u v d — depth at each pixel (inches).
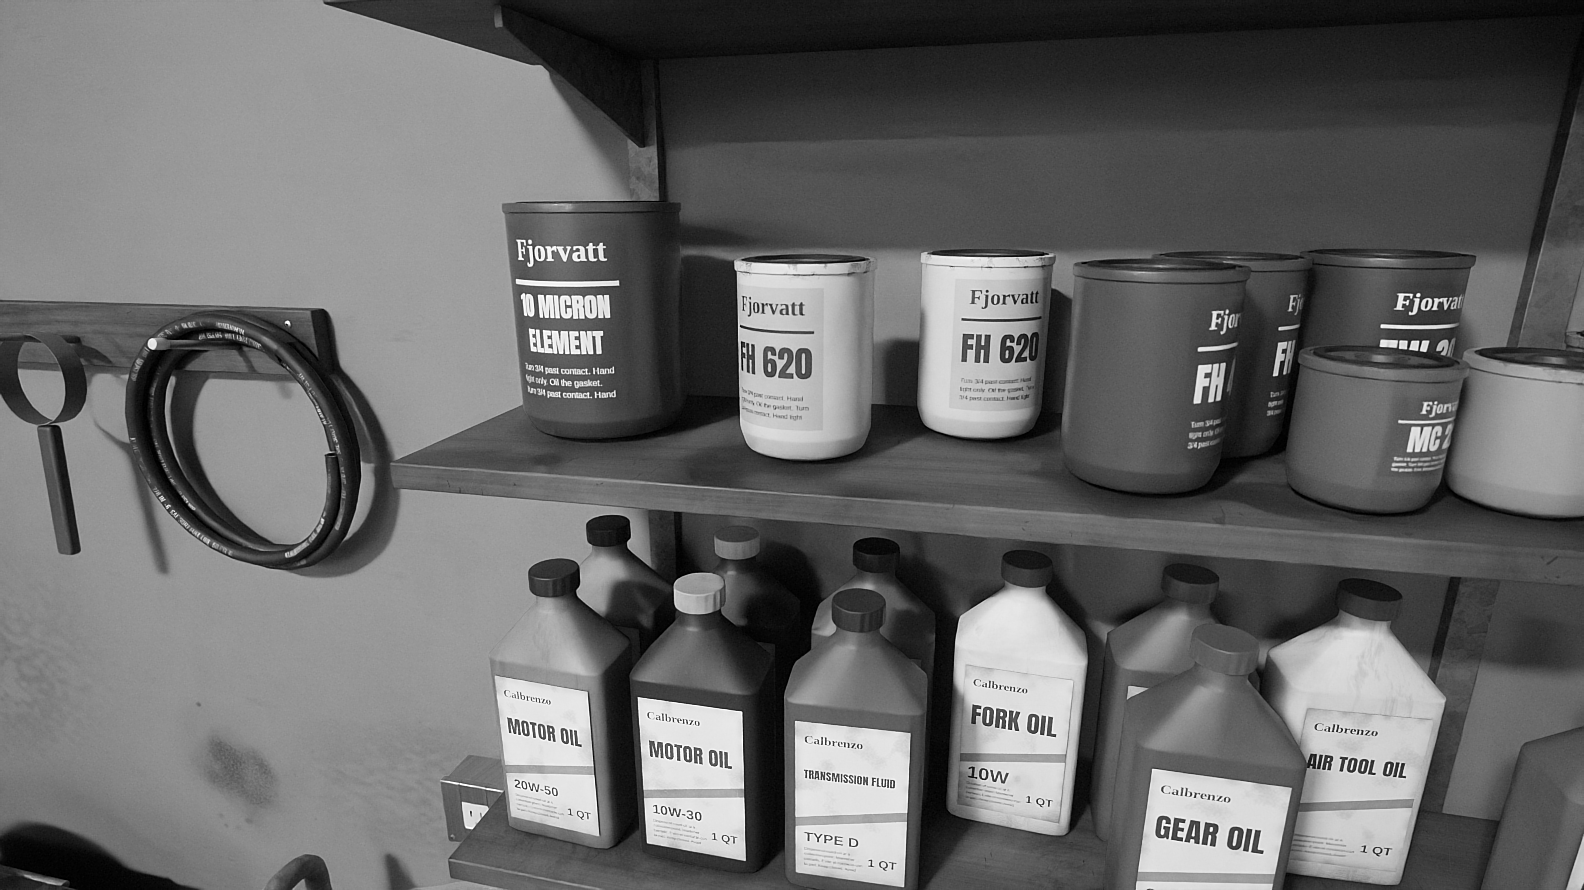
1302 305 21.32
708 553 32.96
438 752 39.37
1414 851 26.52
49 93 34.34
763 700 24.77
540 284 22.76
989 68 25.86
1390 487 17.67
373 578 37.38
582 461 22.70
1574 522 17.98
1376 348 19.27
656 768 25.34
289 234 33.48
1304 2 20.08
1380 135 23.95
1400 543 17.23
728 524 32.39
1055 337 27.60
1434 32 23.01
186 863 46.20
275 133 32.38
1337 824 24.82
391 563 36.90
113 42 32.97
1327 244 25.01
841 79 26.97
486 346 32.76
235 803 43.83
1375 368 17.21
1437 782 28.03
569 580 25.33
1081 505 19.18
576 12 20.60
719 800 25.11
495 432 25.64
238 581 39.39
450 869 26.56
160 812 45.51
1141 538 18.47
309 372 32.70
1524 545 16.81
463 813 37.26
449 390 33.72
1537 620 26.50
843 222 28.20
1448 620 26.63
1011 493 20.00
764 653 25.60
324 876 38.32
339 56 30.86
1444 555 17.10
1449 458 19.15
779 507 20.35
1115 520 18.49
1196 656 21.45
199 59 32.27
